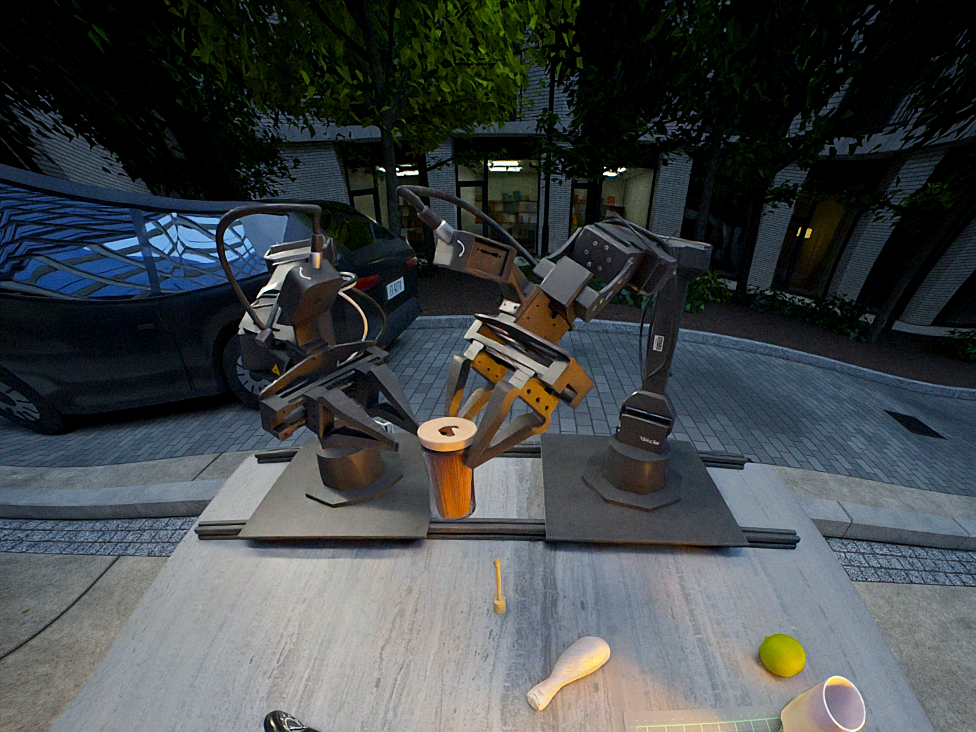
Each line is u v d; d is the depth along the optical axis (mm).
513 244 289
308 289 262
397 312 2962
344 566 680
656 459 716
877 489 2262
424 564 687
